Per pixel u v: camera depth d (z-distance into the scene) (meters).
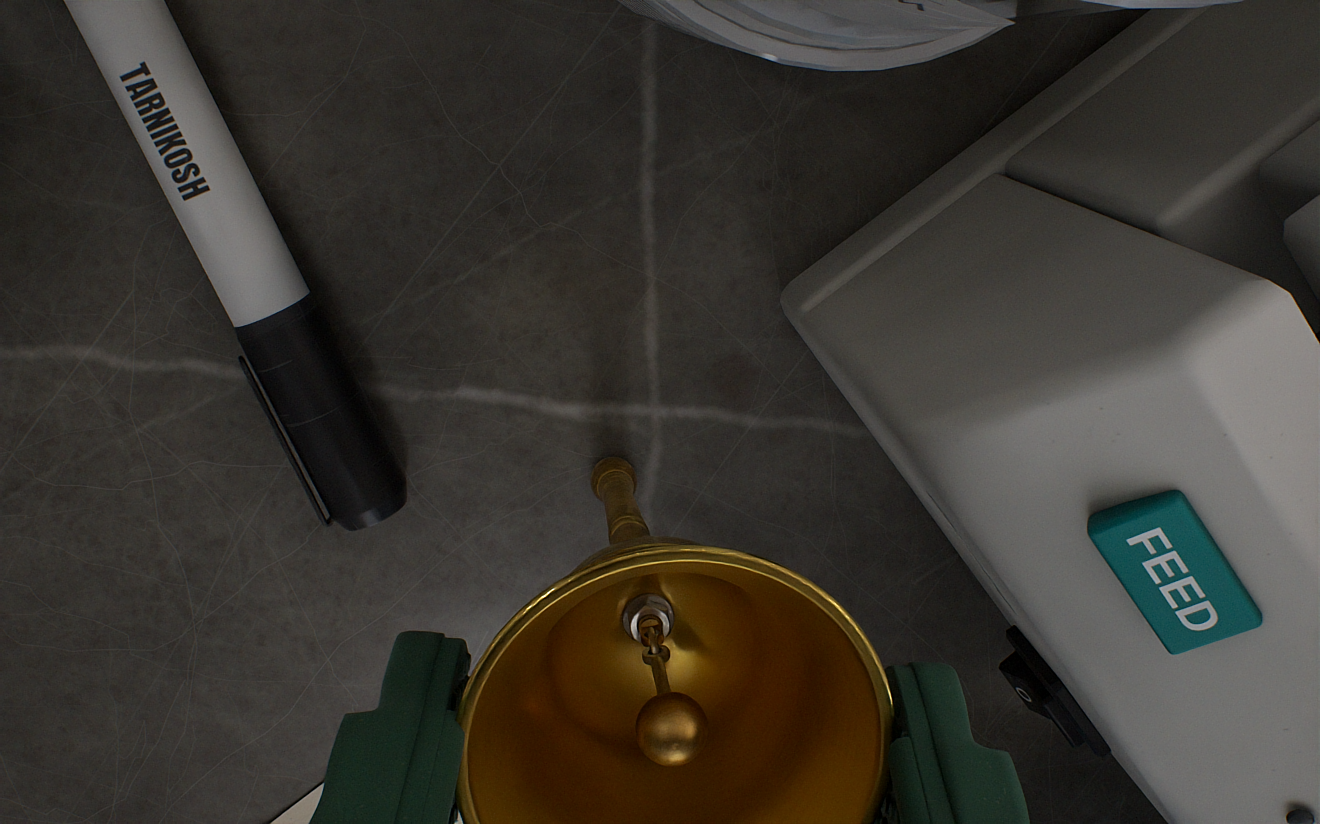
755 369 0.340
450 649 0.229
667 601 0.265
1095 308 0.221
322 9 0.305
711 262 0.332
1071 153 0.280
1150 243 0.228
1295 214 0.207
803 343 0.340
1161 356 0.201
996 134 0.318
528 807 0.229
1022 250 0.257
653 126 0.321
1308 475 0.207
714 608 0.264
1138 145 0.262
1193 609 0.220
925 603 0.363
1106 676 0.242
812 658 0.231
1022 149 0.299
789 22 0.206
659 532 0.348
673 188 0.326
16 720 0.339
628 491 0.321
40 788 0.345
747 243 0.331
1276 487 0.206
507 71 0.314
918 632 0.365
